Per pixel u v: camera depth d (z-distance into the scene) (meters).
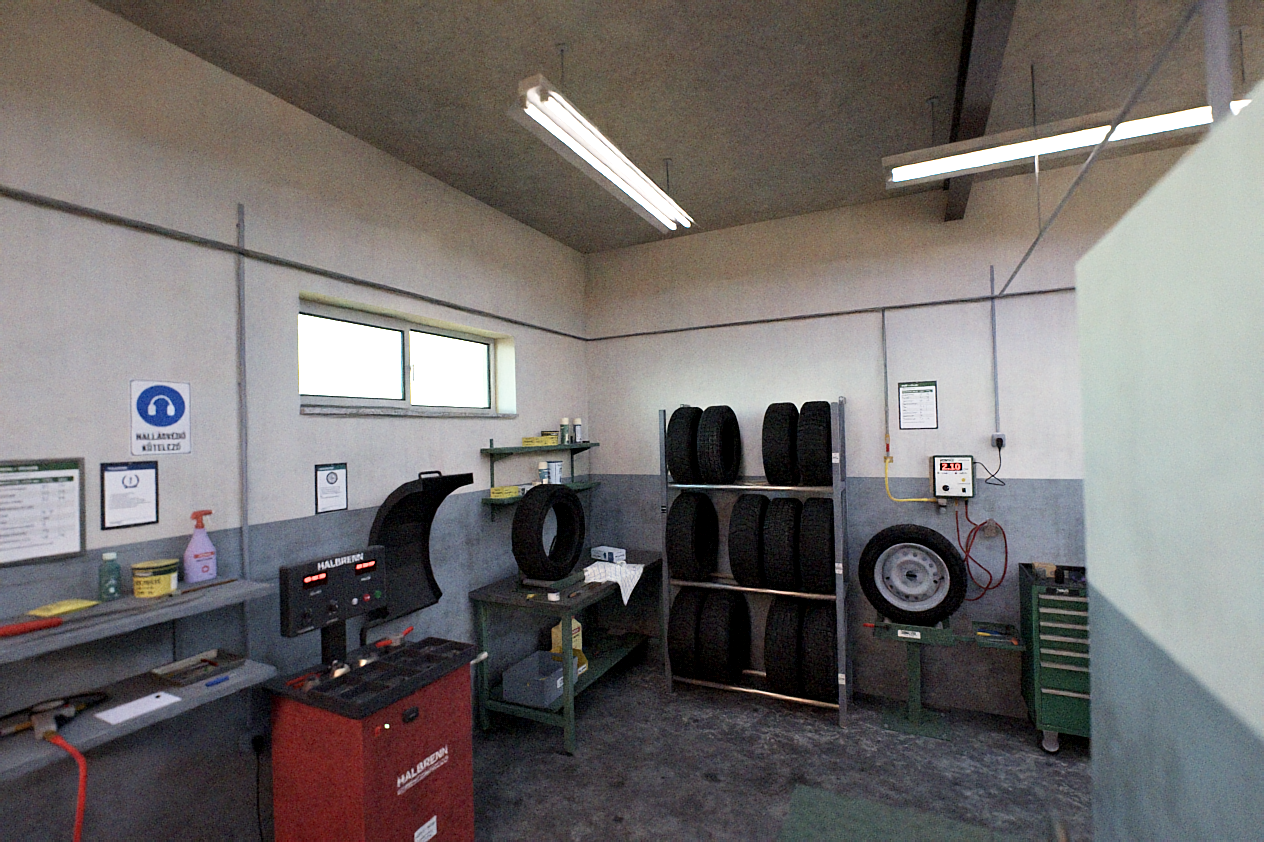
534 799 2.887
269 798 2.432
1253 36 2.278
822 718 3.622
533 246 4.300
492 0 2.021
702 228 4.395
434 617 3.309
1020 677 3.524
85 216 1.937
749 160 3.294
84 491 1.909
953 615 3.716
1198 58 2.418
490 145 3.047
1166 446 0.840
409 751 2.170
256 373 2.444
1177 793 0.828
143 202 2.090
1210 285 0.700
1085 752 3.154
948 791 2.856
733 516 3.785
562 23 2.147
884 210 3.907
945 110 2.805
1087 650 3.029
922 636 3.405
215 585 2.061
